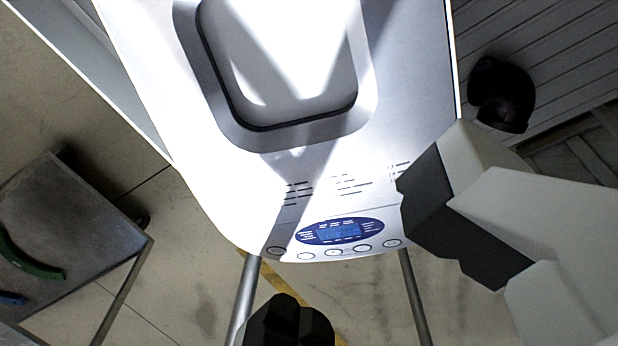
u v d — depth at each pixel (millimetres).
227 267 2300
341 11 289
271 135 333
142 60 310
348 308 2390
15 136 1950
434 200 61
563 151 1530
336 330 2505
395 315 2383
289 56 309
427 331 1132
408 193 68
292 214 380
